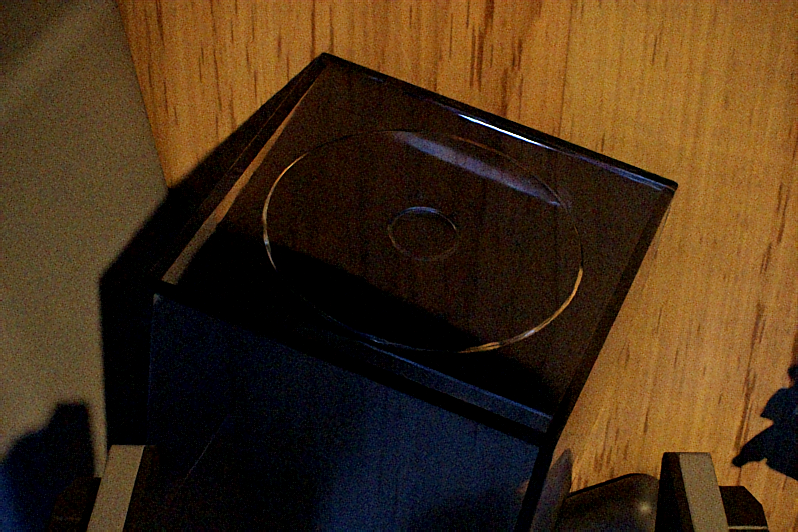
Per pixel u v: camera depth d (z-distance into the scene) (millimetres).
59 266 351
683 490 251
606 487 394
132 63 366
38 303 346
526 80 335
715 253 345
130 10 362
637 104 329
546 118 340
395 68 346
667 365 370
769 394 364
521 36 329
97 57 352
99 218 362
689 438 381
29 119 334
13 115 329
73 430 364
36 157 338
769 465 378
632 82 326
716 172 333
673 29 316
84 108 351
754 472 381
